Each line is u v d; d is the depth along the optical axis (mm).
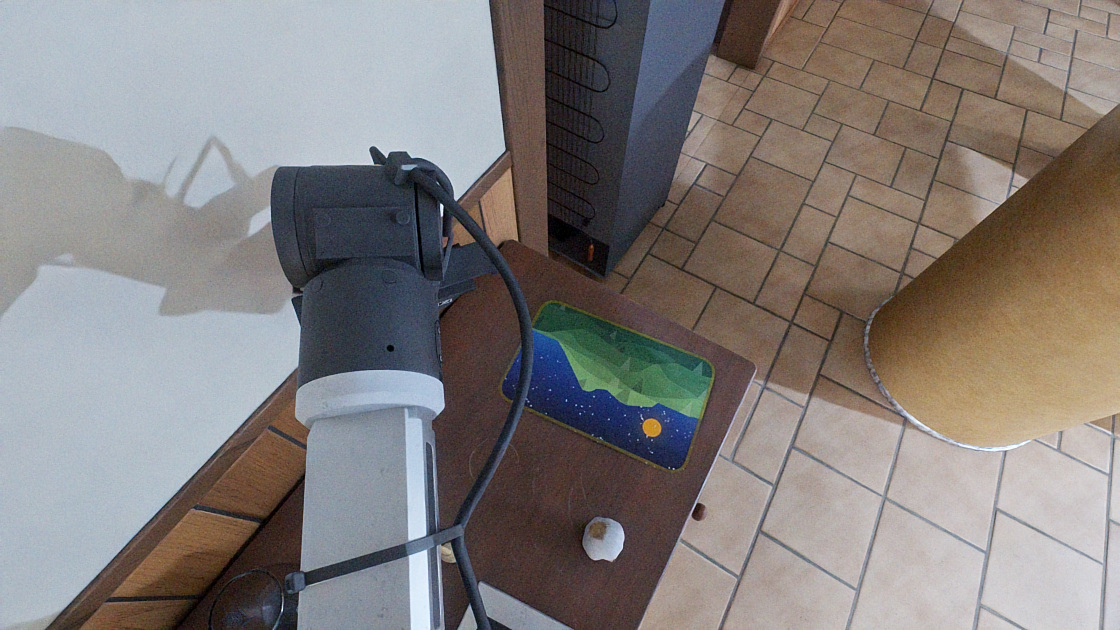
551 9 1012
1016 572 1314
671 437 660
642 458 646
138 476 426
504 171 716
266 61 352
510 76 606
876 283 1768
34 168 271
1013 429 1323
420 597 165
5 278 282
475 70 561
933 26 2561
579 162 1347
